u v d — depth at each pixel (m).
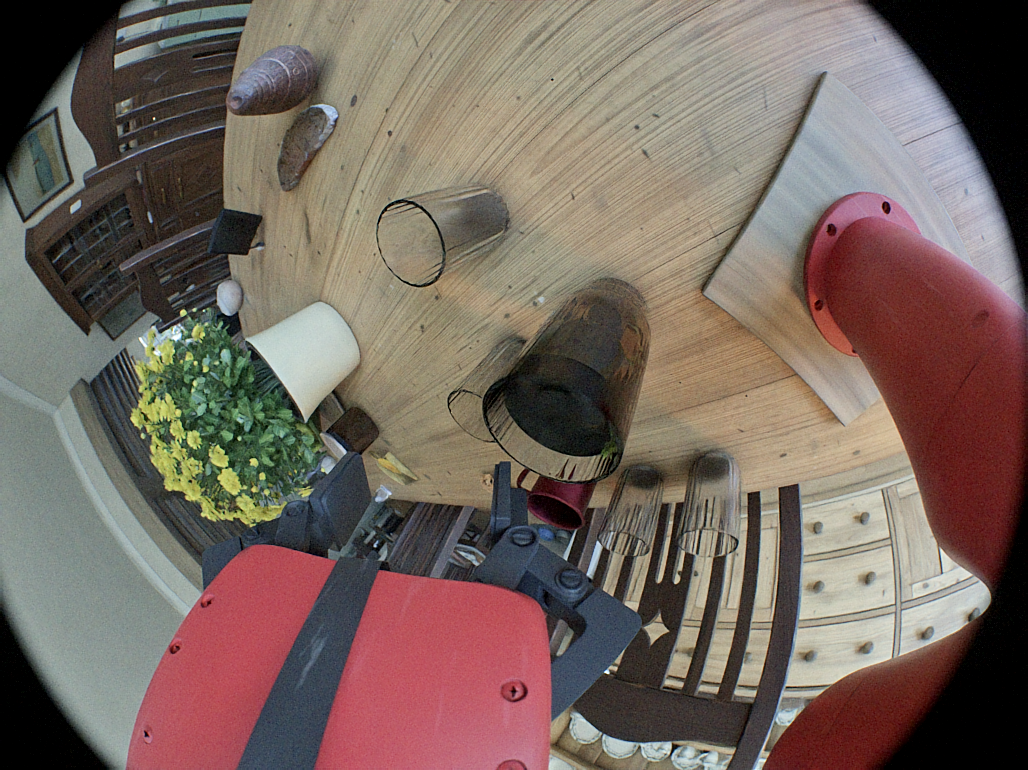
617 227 0.198
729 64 0.072
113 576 0.720
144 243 1.042
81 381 1.056
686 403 0.261
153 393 0.239
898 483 0.467
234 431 0.338
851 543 0.560
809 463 0.205
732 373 0.215
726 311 0.183
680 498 0.346
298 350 0.418
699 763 0.426
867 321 0.071
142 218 0.880
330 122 0.221
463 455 0.579
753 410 0.221
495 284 0.292
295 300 0.554
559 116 0.158
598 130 0.154
